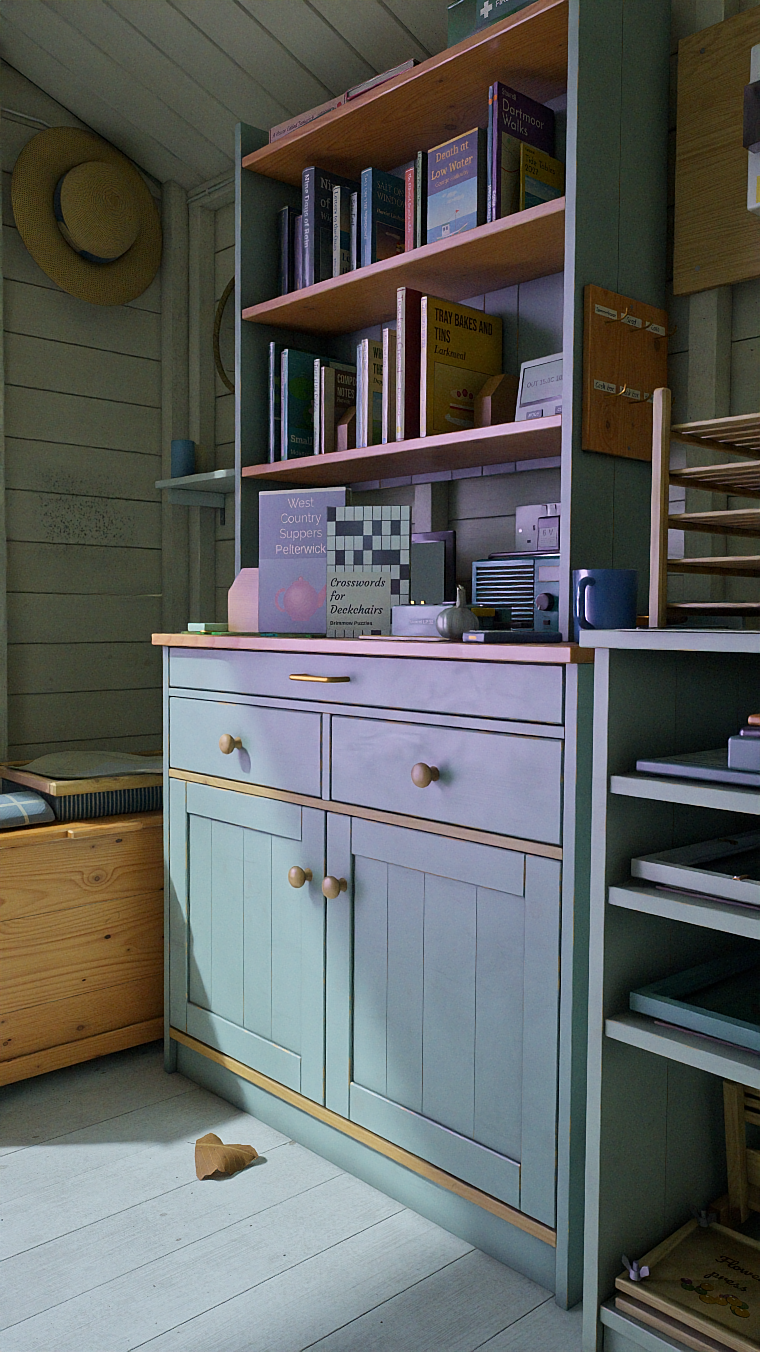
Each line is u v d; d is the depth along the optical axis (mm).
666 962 1234
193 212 2472
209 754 1812
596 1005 1157
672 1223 1268
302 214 1927
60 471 2350
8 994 1816
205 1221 1469
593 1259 1170
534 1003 1306
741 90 1459
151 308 2485
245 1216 1482
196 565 2507
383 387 1779
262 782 1703
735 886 1059
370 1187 1559
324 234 1923
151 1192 1541
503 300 1786
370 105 1724
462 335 1715
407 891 1474
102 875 1926
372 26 1862
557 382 1582
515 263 1657
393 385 1781
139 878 1978
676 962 1249
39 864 1844
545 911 1289
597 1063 1159
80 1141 1691
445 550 1789
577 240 1424
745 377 1531
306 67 2001
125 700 2483
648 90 1519
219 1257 1386
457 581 1963
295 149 1888
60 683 2371
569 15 1417
